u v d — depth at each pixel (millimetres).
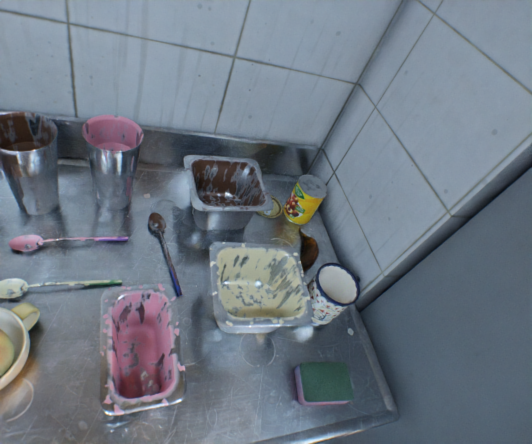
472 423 532
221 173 787
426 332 623
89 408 479
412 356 652
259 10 615
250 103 770
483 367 520
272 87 749
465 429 543
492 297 511
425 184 612
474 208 557
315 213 897
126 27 588
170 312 506
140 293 511
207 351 586
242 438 518
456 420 559
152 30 601
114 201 684
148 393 515
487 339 516
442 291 595
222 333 615
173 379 450
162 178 807
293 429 549
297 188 800
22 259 581
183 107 740
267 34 654
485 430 512
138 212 723
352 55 729
